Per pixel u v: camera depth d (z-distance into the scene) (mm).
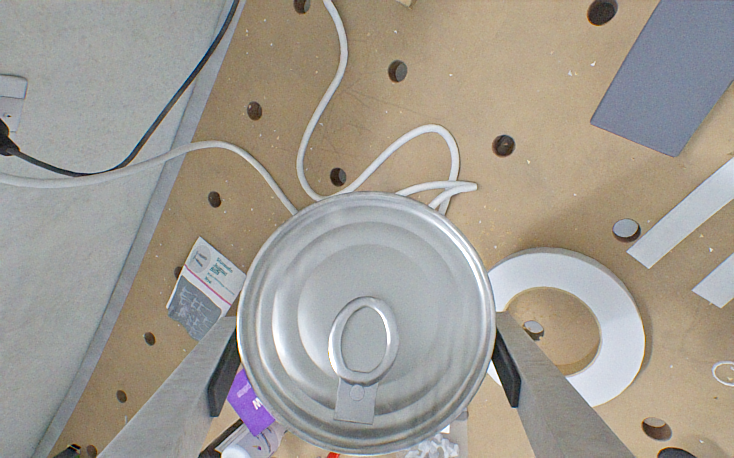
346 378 129
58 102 448
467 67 425
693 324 395
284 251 142
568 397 111
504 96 417
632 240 401
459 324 136
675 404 414
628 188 393
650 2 363
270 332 135
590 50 384
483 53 417
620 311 394
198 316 604
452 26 423
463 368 132
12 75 410
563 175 411
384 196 145
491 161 433
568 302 431
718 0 330
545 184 418
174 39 500
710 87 338
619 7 371
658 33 343
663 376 412
